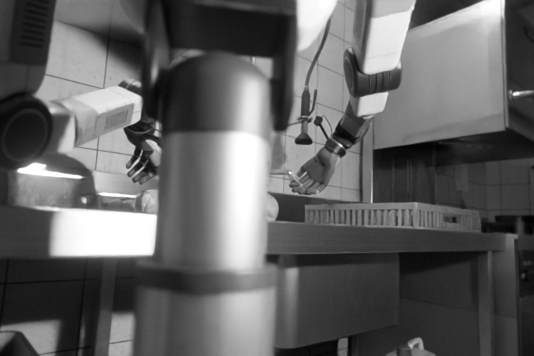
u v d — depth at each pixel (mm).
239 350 285
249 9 330
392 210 1306
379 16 590
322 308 979
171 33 374
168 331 280
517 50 1666
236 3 326
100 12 1113
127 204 882
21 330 1064
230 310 284
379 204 1346
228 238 300
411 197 2226
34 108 464
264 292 307
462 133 1669
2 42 410
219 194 301
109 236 535
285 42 337
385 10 581
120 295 1243
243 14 337
